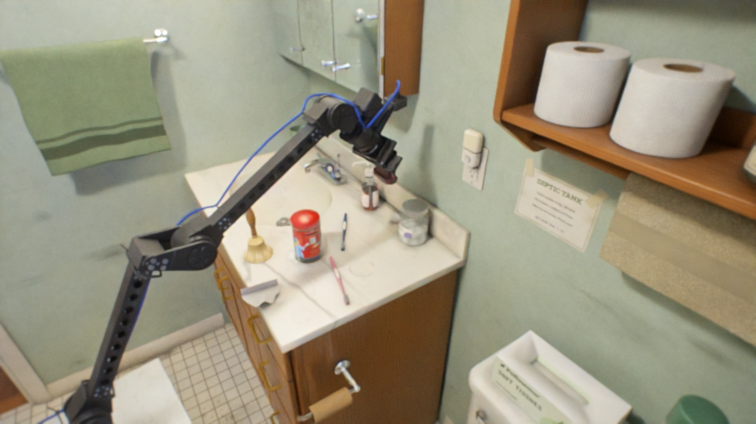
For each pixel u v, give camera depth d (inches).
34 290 59.54
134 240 29.85
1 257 55.42
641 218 25.51
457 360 54.82
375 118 35.55
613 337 33.44
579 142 23.72
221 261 59.41
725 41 22.11
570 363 34.18
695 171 20.36
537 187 35.24
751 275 21.65
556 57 24.21
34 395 66.42
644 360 31.74
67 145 50.47
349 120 35.13
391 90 42.61
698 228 23.05
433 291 46.77
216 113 61.80
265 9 58.85
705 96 19.71
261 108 65.17
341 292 41.84
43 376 66.20
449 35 38.60
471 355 51.63
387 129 52.31
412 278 43.44
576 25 27.77
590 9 27.36
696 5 22.68
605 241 27.99
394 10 38.62
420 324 48.53
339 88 59.77
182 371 72.56
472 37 36.37
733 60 22.07
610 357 34.27
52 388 67.42
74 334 65.74
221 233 32.48
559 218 34.31
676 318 28.71
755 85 21.64
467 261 46.57
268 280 43.41
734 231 21.70
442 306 49.35
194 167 63.75
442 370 57.23
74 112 49.37
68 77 47.60
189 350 76.23
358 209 54.53
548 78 25.14
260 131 66.84
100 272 63.42
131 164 58.73
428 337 50.94
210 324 78.66
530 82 27.92
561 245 35.01
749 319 22.35
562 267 35.62
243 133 65.46
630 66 26.35
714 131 23.23
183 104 58.77
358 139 37.03
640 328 31.21
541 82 26.04
